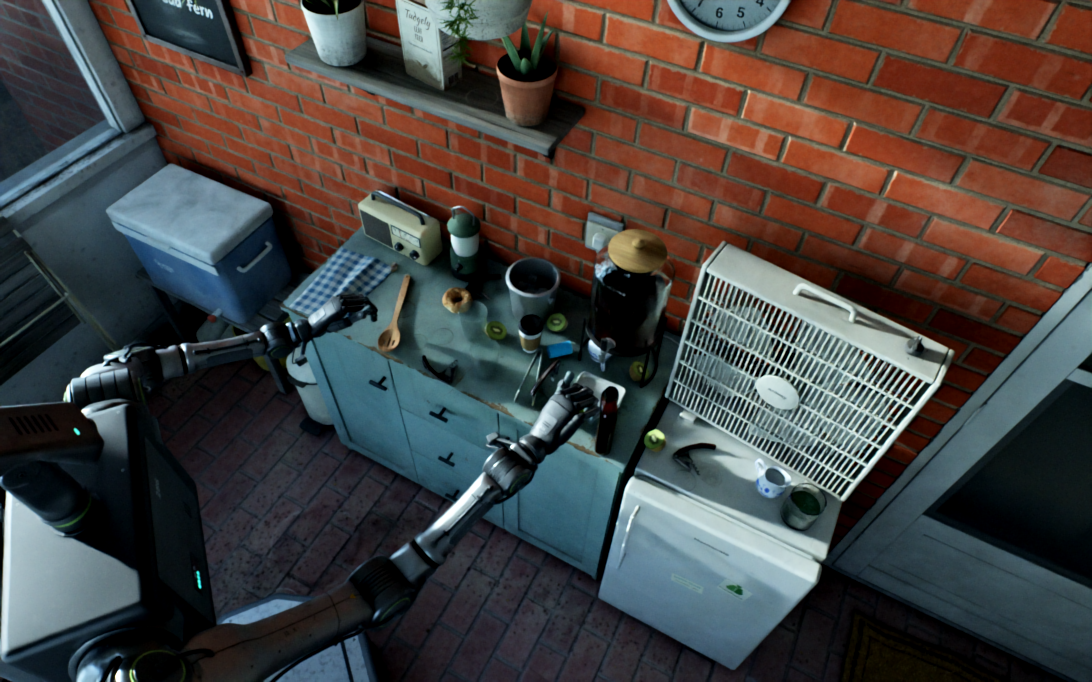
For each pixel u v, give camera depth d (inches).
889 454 74.46
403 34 60.94
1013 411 62.99
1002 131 47.10
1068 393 59.16
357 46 63.69
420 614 90.10
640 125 60.65
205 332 114.78
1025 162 47.77
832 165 54.65
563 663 87.10
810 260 62.02
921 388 55.02
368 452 99.18
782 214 59.95
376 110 75.24
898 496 78.77
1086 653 82.86
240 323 98.89
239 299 95.65
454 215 81.50
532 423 69.20
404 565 51.07
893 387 53.09
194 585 44.42
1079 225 49.10
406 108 72.84
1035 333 56.42
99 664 35.86
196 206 92.98
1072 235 49.66
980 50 44.42
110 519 39.38
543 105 58.37
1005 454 67.17
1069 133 45.28
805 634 90.27
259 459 103.11
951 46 45.05
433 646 87.73
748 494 66.08
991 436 66.23
